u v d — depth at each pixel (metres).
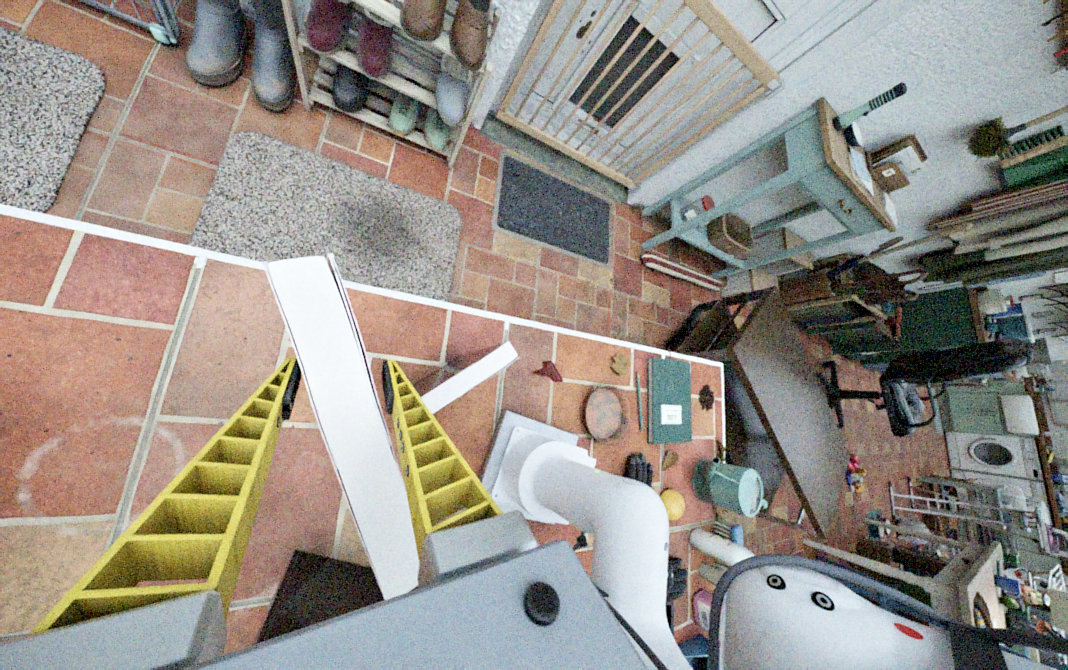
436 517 0.085
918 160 1.178
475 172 1.302
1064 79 0.918
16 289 0.309
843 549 2.534
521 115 1.396
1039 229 1.364
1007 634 0.117
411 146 1.182
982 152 1.085
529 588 0.051
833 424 1.691
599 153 1.588
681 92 1.246
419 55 0.967
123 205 0.774
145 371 0.349
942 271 1.880
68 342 0.323
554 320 1.395
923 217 1.609
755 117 1.164
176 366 0.363
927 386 1.981
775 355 1.456
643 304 1.696
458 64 1.010
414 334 0.506
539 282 1.383
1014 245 1.518
